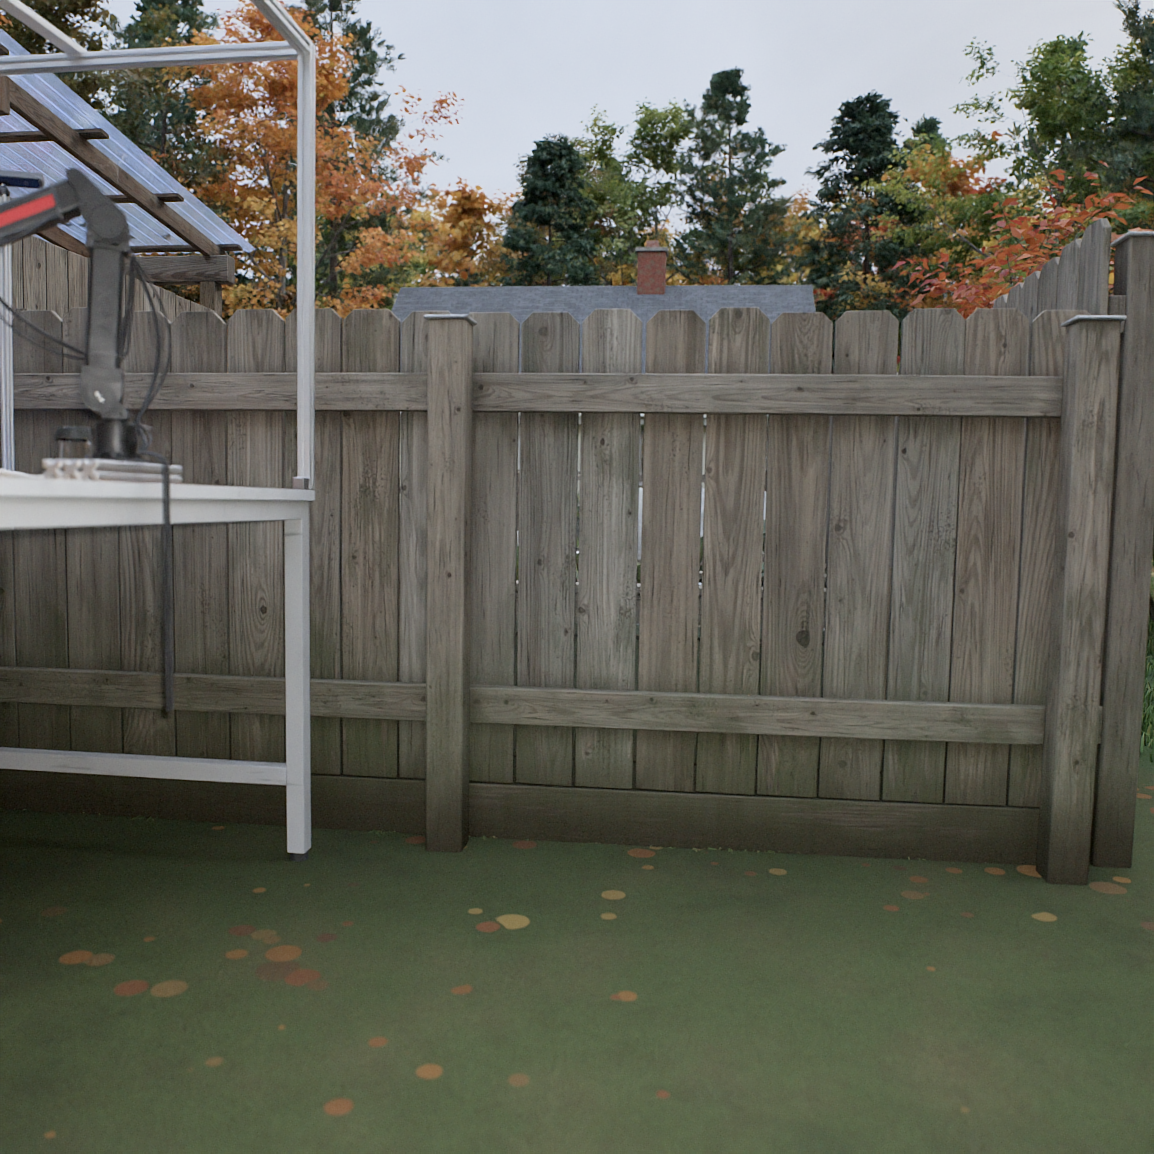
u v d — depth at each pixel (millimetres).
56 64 2264
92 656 2606
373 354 2461
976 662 2361
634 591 2437
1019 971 1819
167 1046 1518
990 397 2274
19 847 2367
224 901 2079
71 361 2550
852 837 2420
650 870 2308
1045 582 2330
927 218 42922
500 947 1891
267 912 2028
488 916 2033
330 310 2464
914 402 2293
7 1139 1282
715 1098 1414
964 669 2365
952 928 2007
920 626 2370
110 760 2357
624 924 2006
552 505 2443
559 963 1829
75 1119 1330
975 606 2351
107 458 1630
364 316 2456
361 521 2497
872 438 2349
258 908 2047
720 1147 1303
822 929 1995
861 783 2415
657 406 2357
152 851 2364
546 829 2502
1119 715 2334
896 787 2405
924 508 2347
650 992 1724
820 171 44348
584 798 2485
